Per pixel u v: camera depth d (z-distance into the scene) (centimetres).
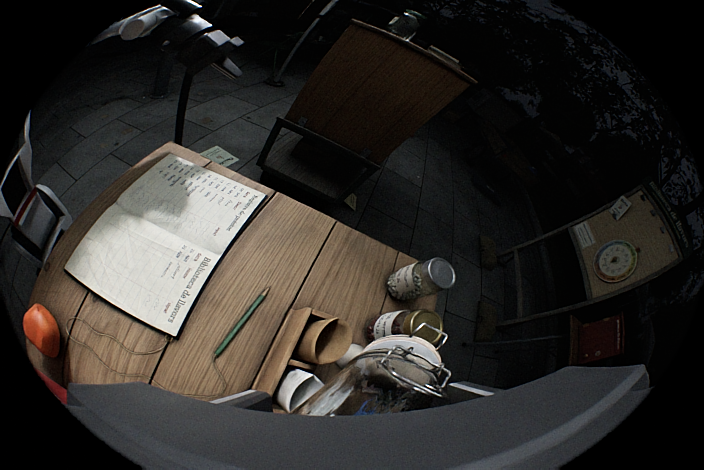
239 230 35.2
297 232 40.4
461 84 56.3
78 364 11.4
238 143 138.4
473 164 310.6
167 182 31.6
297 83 221.8
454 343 138.6
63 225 29.6
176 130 66.0
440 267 36.8
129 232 25.3
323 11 112.1
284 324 30.7
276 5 176.2
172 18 10.1
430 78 57.8
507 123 383.5
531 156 524.3
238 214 35.7
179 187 32.4
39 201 17.7
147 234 26.8
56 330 10.5
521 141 585.9
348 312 37.2
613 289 87.4
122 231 24.7
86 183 74.3
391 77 61.0
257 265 34.2
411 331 28.2
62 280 16.2
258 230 37.1
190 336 24.3
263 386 22.5
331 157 119.0
